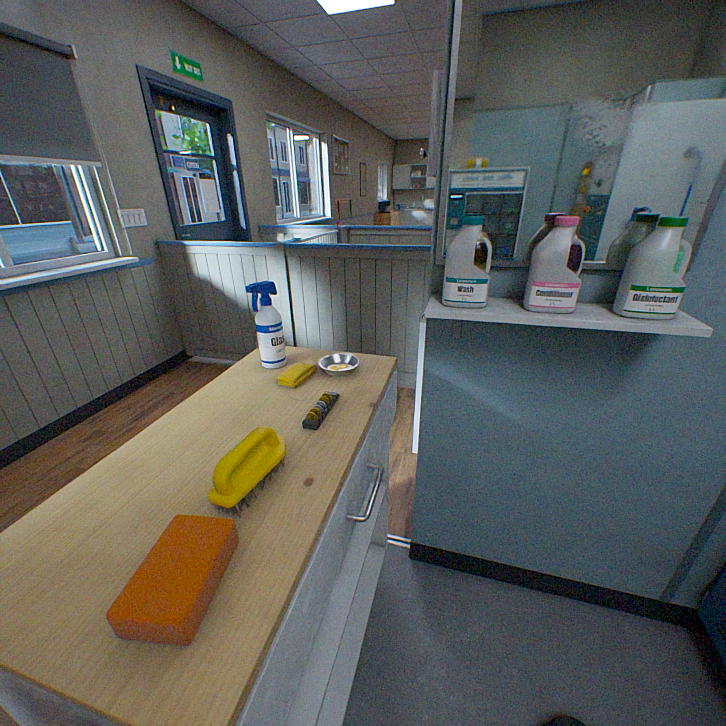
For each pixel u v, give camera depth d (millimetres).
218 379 912
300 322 2711
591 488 1061
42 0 1900
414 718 990
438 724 978
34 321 2018
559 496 1104
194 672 351
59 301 2132
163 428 722
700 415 889
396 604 1265
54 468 1937
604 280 823
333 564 587
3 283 1781
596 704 1010
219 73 3212
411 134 9221
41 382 2086
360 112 6630
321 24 3179
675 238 671
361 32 3351
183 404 805
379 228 3687
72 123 2087
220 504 503
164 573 396
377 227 3676
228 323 2905
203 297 2866
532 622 1205
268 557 461
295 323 2727
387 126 8061
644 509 1042
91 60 2166
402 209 10237
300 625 464
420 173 10075
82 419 2344
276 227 3979
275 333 922
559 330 897
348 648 1043
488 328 944
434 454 1169
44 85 1937
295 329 2750
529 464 1086
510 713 996
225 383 892
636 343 860
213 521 459
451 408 1078
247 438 552
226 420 744
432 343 1006
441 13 3025
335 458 631
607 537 1119
